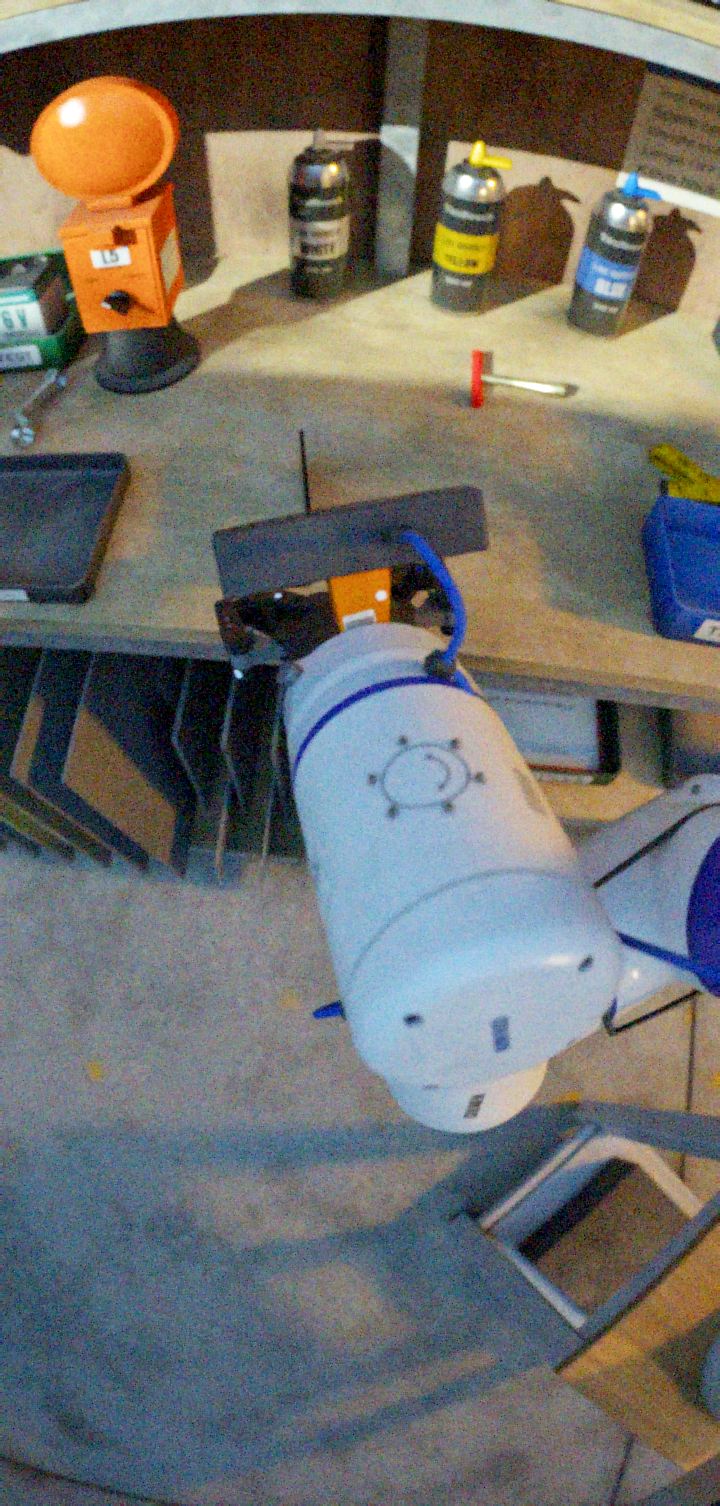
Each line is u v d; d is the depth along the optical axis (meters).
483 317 0.737
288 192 0.607
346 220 0.641
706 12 0.285
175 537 0.605
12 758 0.898
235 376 0.685
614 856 0.369
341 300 0.742
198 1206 1.086
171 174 0.667
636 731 0.955
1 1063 1.162
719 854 0.307
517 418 0.670
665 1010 0.351
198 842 1.226
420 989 0.216
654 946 0.250
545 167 0.622
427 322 0.728
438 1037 0.230
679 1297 0.480
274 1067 1.185
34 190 0.669
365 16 0.462
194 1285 1.027
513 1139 1.141
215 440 0.649
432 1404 0.938
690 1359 0.452
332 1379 0.960
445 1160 1.128
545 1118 1.154
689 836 0.338
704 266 0.698
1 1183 1.076
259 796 1.259
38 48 0.472
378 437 0.653
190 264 0.776
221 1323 1.000
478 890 0.226
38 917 1.267
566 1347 0.491
